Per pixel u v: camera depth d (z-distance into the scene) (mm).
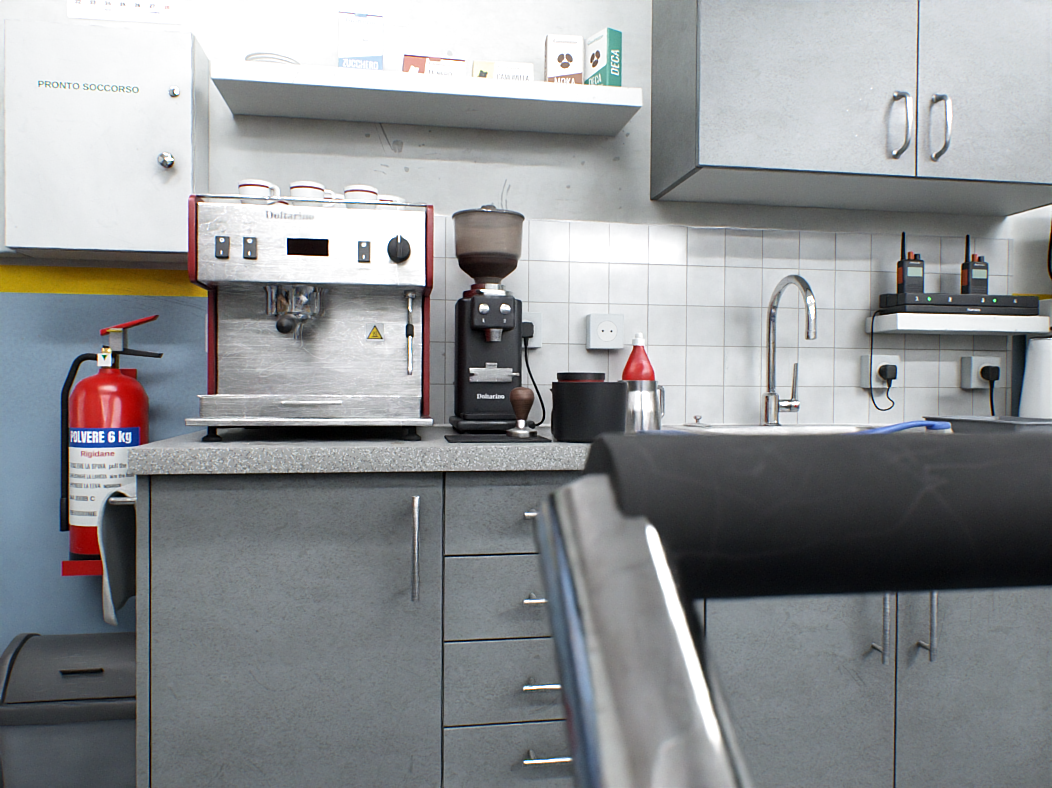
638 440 127
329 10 1842
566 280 1934
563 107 1747
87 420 1617
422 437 1493
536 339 1881
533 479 1346
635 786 90
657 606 106
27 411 1753
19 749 1505
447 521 1324
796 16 1686
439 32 1885
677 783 89
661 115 1889
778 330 2025
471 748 1336
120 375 1681
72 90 1617
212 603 1265
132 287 1784
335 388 1527
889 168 1726
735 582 123
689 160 1706
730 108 1666
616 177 1959
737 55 1666
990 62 1762
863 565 124
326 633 1295
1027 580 133
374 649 1307
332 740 1299
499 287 1727
